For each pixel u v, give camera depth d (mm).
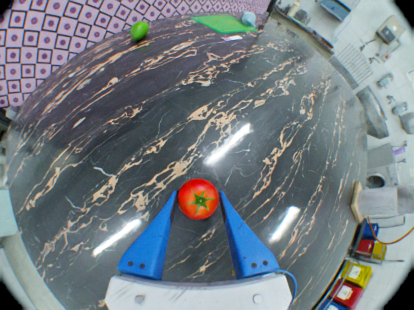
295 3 720
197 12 440
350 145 306
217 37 350
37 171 141
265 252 71
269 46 398
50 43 149
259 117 255
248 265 63
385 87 480
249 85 283
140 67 257
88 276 106
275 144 240
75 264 108
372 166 898
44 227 111
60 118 187
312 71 412
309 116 292
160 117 222
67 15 128
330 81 441
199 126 227
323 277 148
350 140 316
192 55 293
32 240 86
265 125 250
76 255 116
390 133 663
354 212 214
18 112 157
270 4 567
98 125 199
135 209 168
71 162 168
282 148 240
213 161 210
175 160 202
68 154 171
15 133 139
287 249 174
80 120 195
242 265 64
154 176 189
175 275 142
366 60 599
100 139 192
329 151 267
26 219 97
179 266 149
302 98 313
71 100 205
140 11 295
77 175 164
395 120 532
